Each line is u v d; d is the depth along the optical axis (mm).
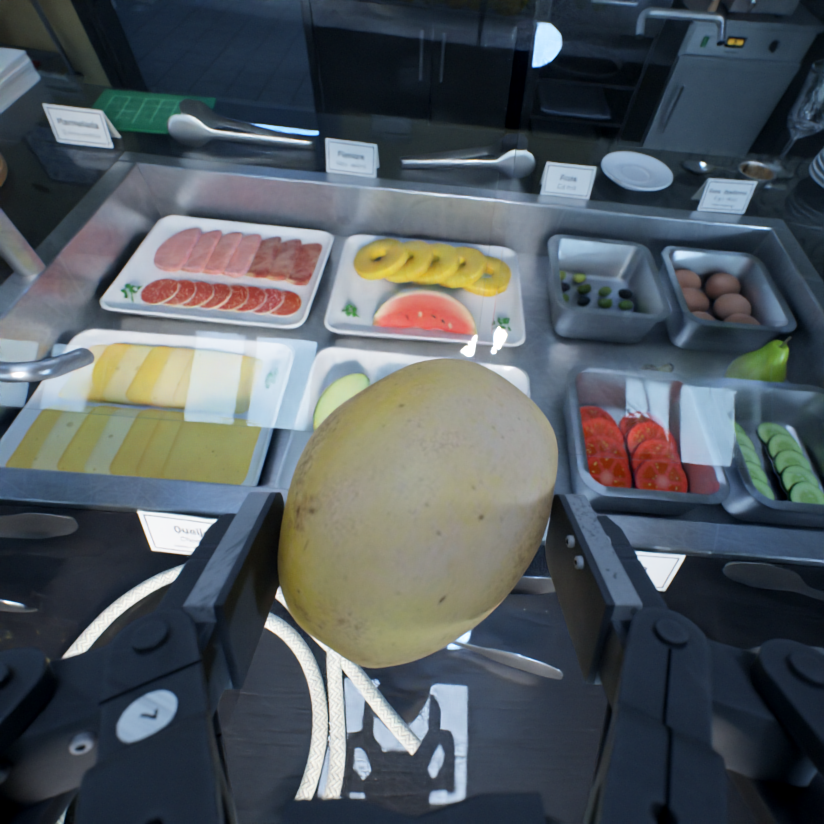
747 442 586
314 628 98
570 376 559
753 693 74
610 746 58
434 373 109
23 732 66
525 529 102
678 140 2001
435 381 107
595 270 761
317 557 93
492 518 97
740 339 665
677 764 55
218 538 102
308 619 97
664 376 572
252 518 102
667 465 544
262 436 542
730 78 1819
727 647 81
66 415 533
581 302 714
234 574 87
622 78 1990
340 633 94
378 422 99
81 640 333
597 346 684
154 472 502
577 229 754
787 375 675
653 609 82
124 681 67
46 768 69
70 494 402
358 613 92
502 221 750
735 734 74
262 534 101
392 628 93
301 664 338
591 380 578
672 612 81
